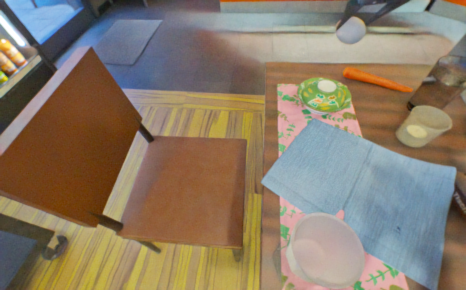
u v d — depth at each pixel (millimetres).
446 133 481
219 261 1024
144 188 767
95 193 590
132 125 762
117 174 680
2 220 791
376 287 327
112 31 2453
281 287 336
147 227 686
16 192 407
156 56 2102
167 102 1703
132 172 1346
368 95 567
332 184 426
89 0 2562
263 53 2009
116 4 2925
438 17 2171
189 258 1040
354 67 638
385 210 390
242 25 2349
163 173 798
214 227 672
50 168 470
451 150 455
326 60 1881
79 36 2455
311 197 413
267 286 338
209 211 702
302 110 550
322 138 491
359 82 598
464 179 386
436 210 384
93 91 593
